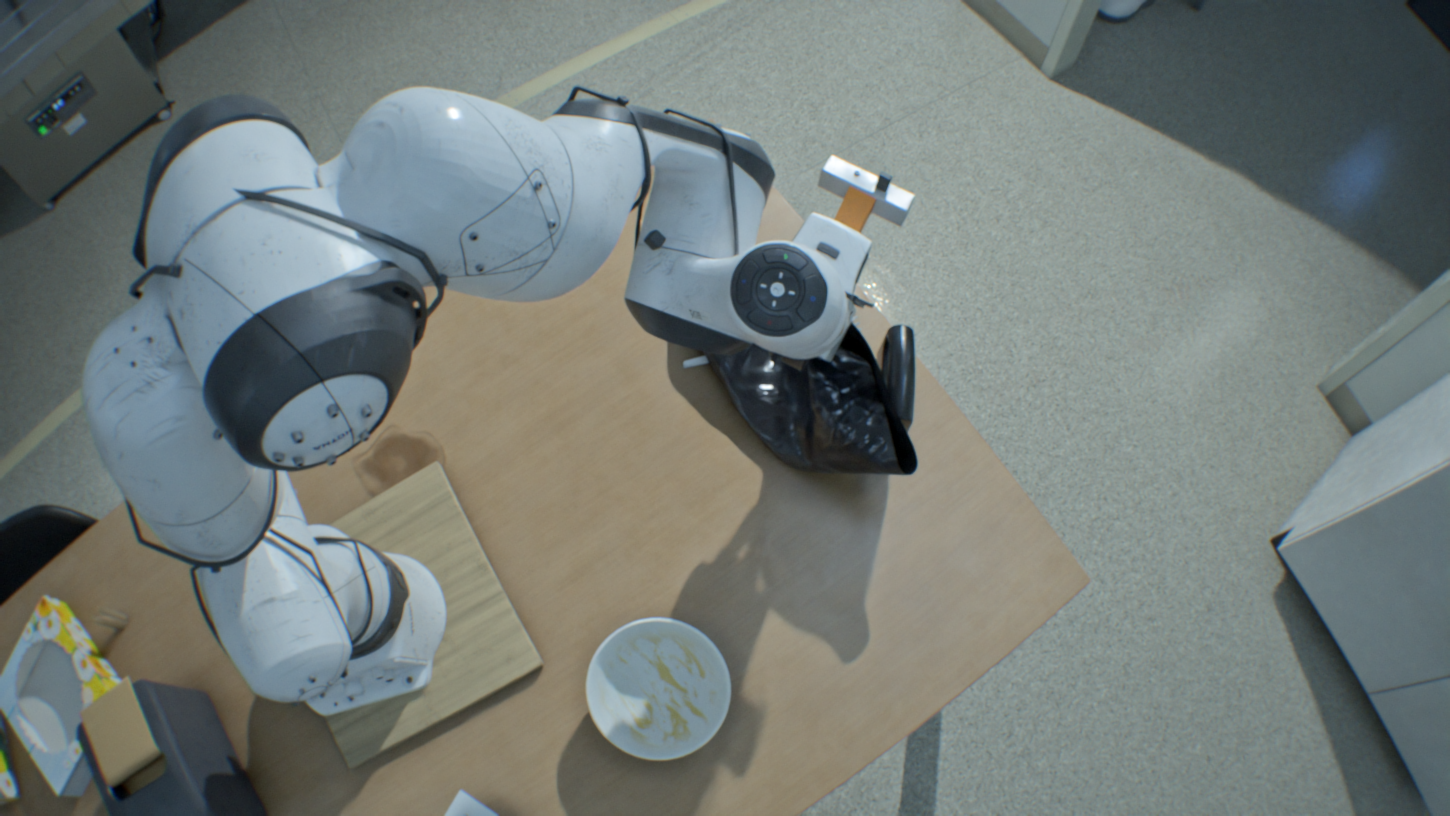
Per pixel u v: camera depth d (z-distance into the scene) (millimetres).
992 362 1887
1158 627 1674
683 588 975
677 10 2255
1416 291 2009
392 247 397
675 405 1053
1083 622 1681
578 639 951
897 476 1025
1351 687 1605
